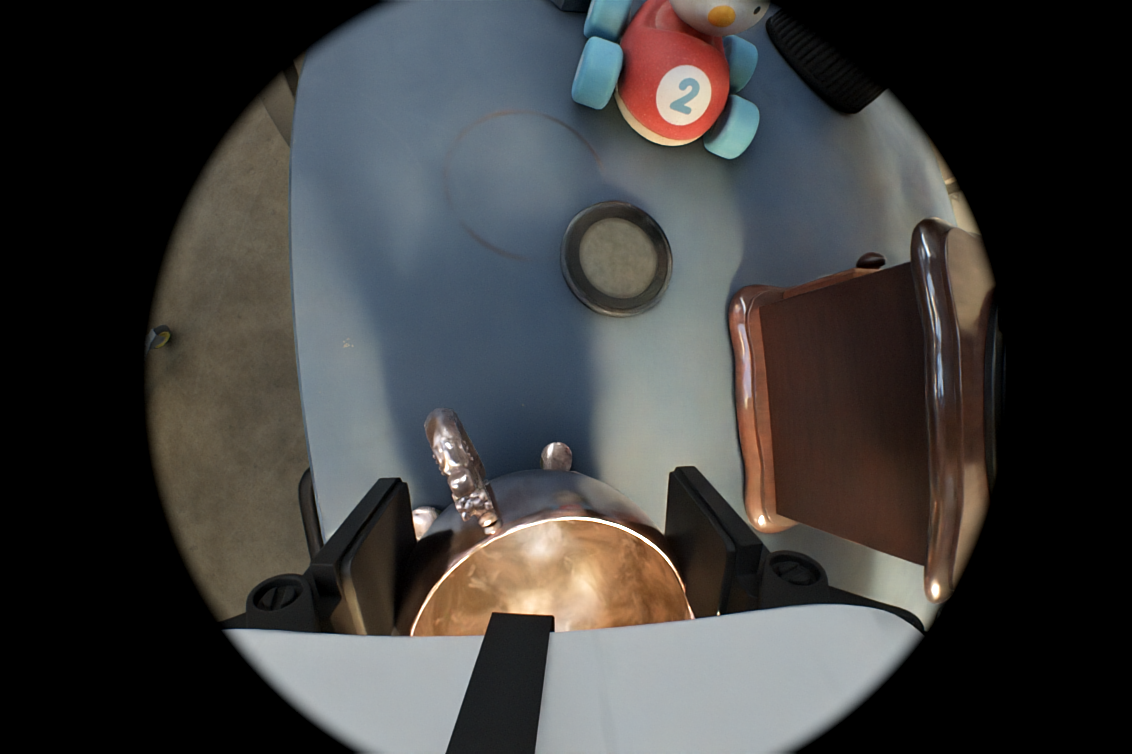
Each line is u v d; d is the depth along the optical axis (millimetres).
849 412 140
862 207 225
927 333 100
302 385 139
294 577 64
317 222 142
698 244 188
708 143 182
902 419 119
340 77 144
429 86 155
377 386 147
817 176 214
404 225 151
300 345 139
